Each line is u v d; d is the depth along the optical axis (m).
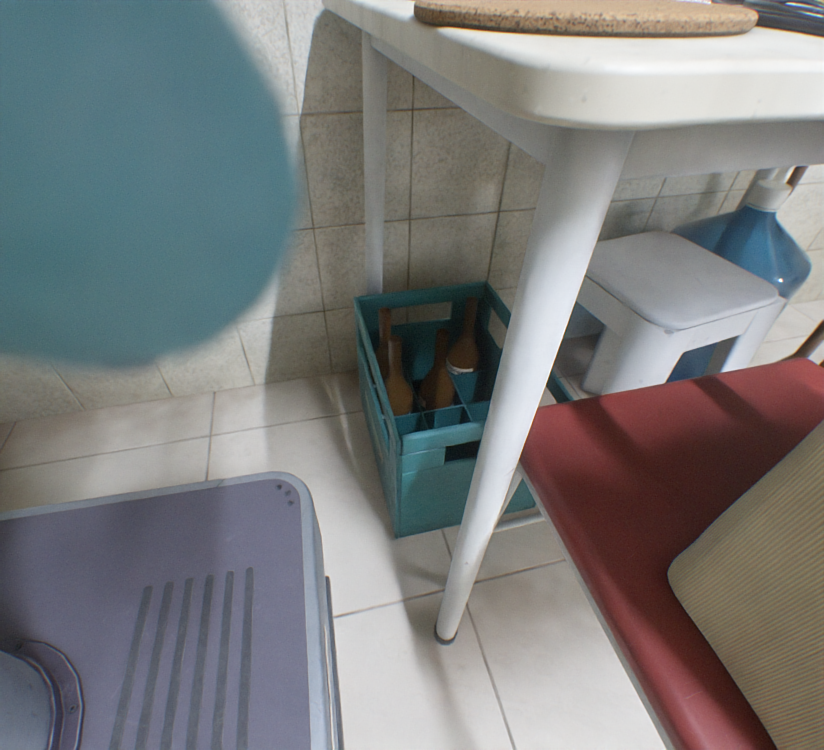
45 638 0.439
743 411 0.434
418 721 0.616
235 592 0.473
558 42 0.167
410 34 0.251
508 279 1.065
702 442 0.405
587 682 0.651
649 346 0.603
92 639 0.439
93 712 0.396
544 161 0.243
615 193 0.969
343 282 0.965
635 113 0.144
